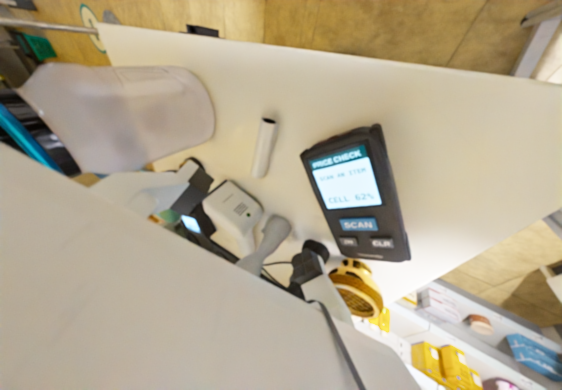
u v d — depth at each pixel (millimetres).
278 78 174
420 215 172
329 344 56
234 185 295
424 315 1195
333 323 63
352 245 202
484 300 1126
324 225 247
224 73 202
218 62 199
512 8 569
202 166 326
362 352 67
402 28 712
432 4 644
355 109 153
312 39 884
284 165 228
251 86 193
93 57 2033
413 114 135
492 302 1114
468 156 131
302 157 182
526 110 107
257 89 191
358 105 151
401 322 1016
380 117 147
